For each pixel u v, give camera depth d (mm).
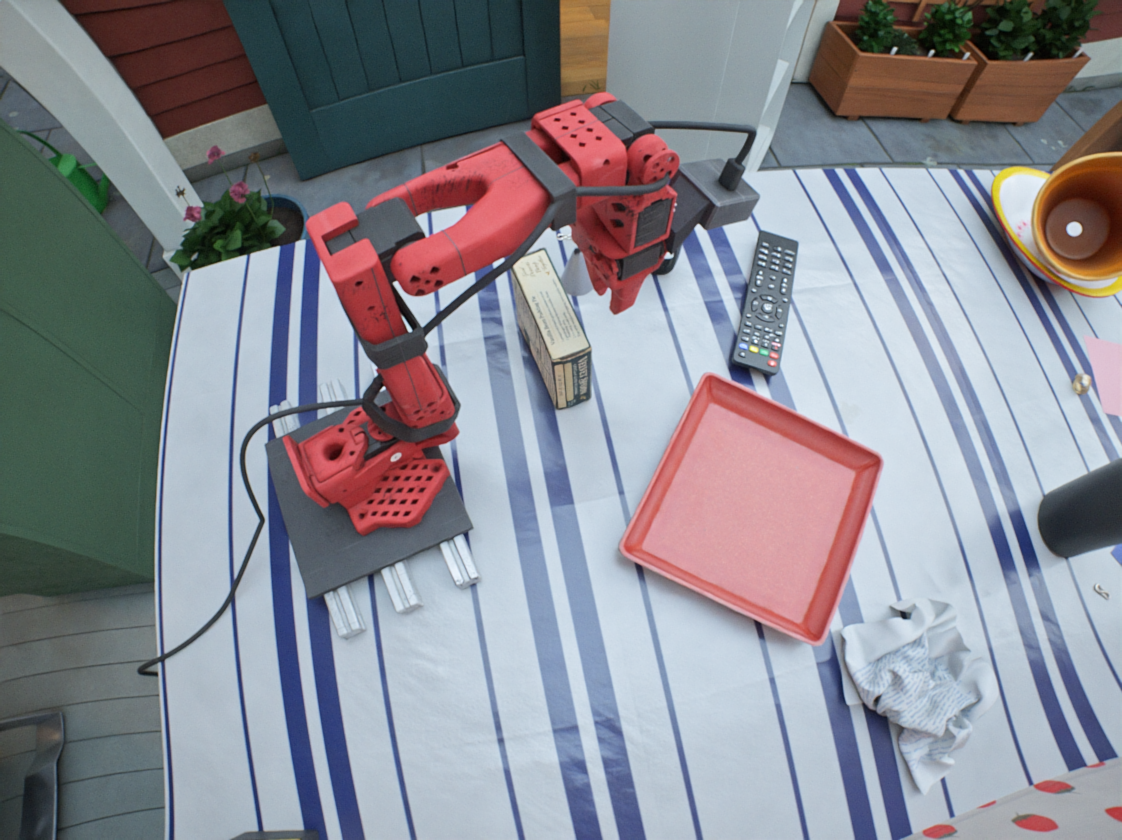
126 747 1005
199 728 404
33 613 1115
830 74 1729
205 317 572
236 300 580
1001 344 566
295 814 381
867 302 582
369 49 1355
